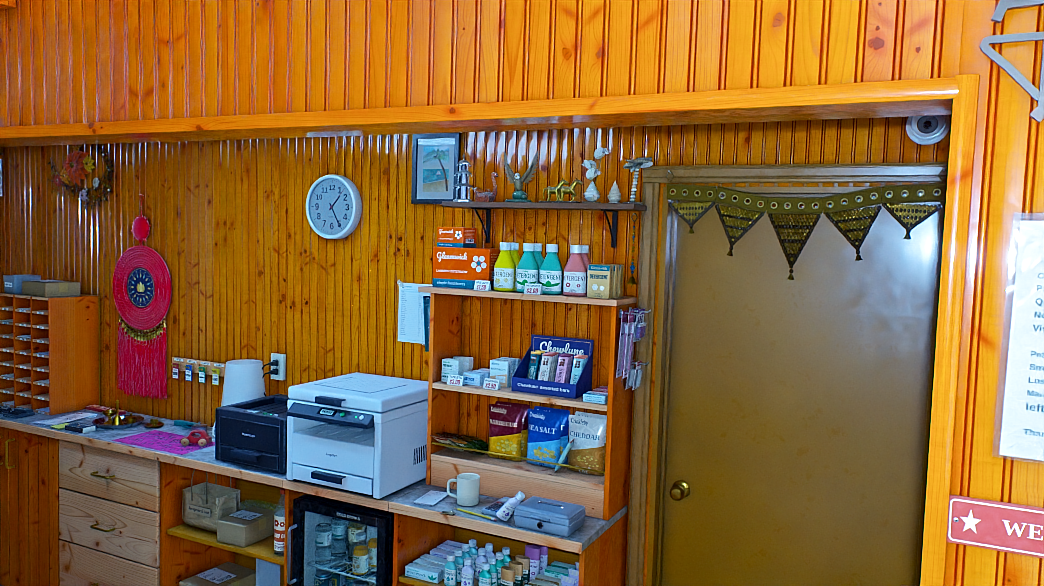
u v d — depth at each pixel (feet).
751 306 9.002
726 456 9.212
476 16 4.356
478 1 4.339
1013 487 3.328
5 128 6.190
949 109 3.673
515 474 9.398
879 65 3.474
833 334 8.629
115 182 13.255
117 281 13.272
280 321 11.789
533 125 4.613
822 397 8.711
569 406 9.764
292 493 10.193
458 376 9.749
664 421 9.407
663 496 9.488
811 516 8.825
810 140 8.376
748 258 8.991
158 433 12.019
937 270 8.057
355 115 4.690
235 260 12.132
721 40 3.776
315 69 4.861
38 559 12.408
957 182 3.326
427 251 10.577
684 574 9.506
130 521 11.411
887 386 8.417
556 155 9.676
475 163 10.189
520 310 10.000
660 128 9.086
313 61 4.864
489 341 10.228
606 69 4.035
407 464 9.767
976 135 3.325
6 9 6.181
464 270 9.728
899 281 8.317
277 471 10.246
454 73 4.431
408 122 4.556
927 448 8.177
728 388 9.163
